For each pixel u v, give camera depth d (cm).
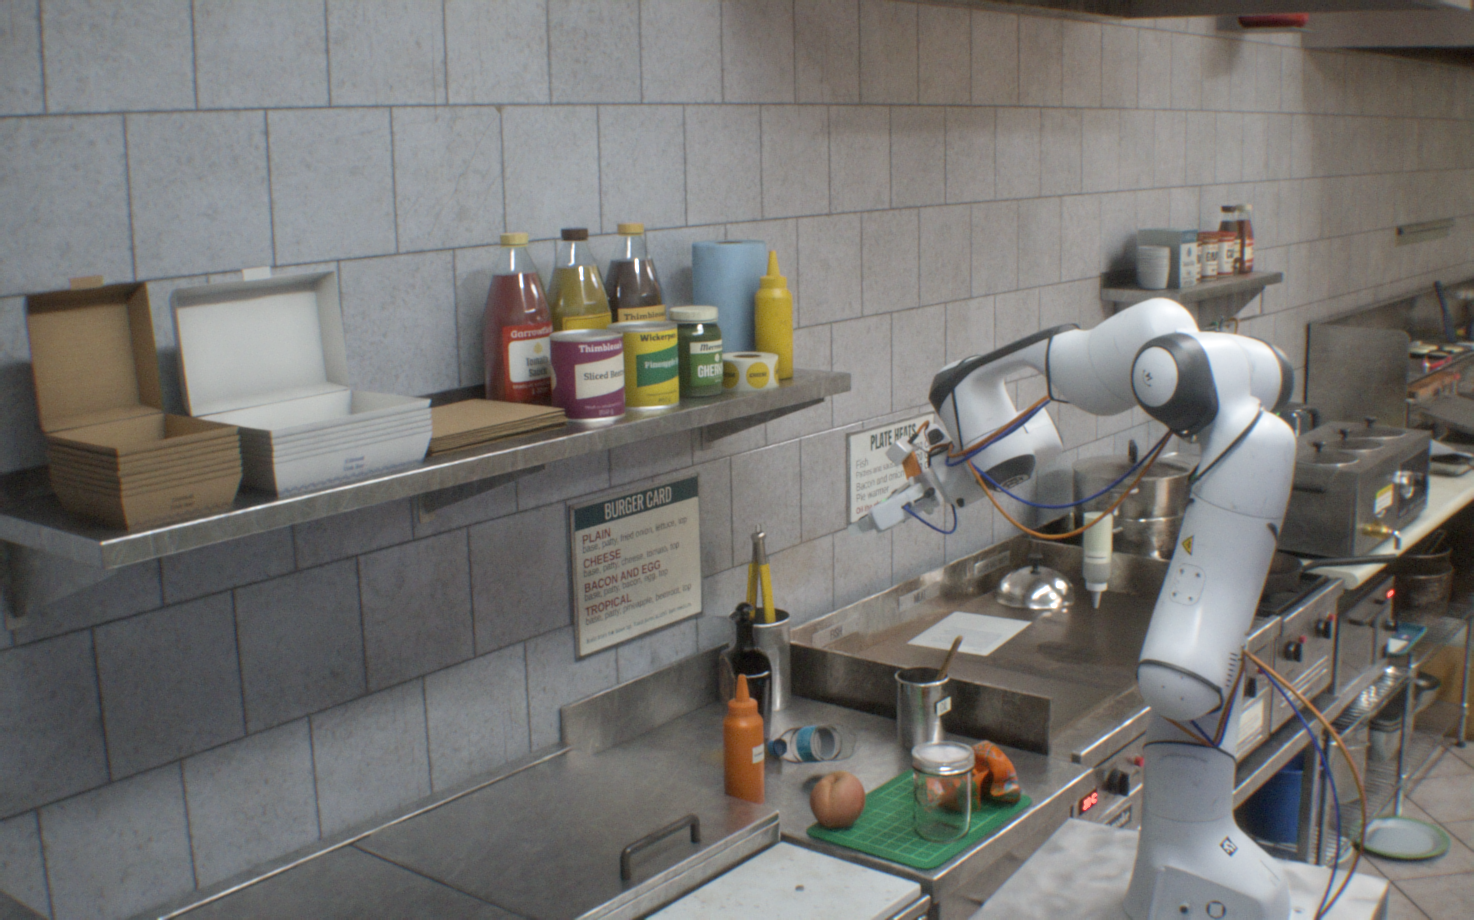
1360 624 385.3
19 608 180.1
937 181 327.9
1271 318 487.0
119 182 186.3
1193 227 432.7
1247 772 324.2
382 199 217.9
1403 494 390.0
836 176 300.1
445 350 230.0
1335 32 478.0
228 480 172.4
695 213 269.7
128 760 195.8
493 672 244.6
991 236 347.4
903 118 315.7
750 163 279.7
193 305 188.1
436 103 223.3
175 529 166.4
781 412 267.2
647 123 257.9
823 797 229.5
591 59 246.3
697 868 215.4
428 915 198.6
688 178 267.3
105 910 195.0
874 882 215.7
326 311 202.2
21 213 176.9
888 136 312.2
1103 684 290.5
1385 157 564.8
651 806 231.0
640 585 268.4
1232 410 181.5
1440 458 478.1
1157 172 410.9
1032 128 356.7
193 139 193.6
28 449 181.0
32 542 168.9
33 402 180.9
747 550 291.3
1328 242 522.8
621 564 264.1
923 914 216.3
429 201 224.5
